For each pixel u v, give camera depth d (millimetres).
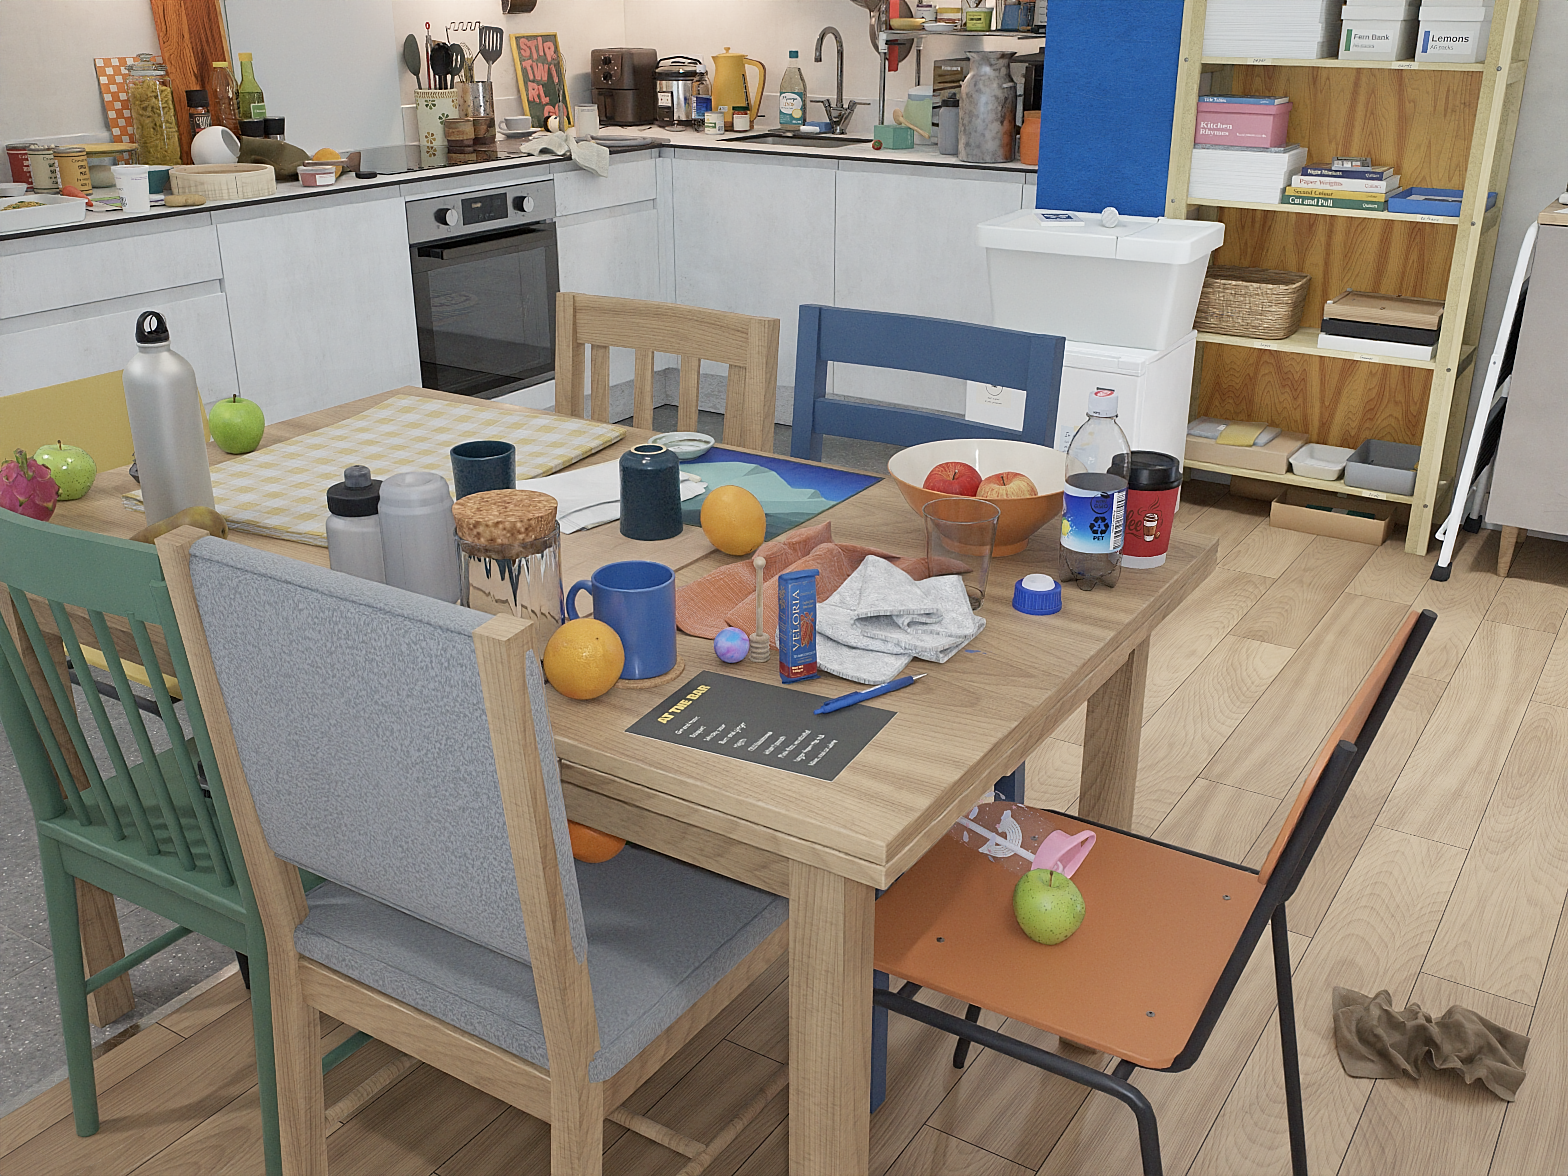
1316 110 4008
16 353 3186
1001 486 1767
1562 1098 2019
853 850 1218
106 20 3891
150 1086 2035
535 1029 1413
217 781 1544
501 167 4257
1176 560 1786
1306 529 4085
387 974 1497
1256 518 4200
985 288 4431
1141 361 3690
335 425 2276
